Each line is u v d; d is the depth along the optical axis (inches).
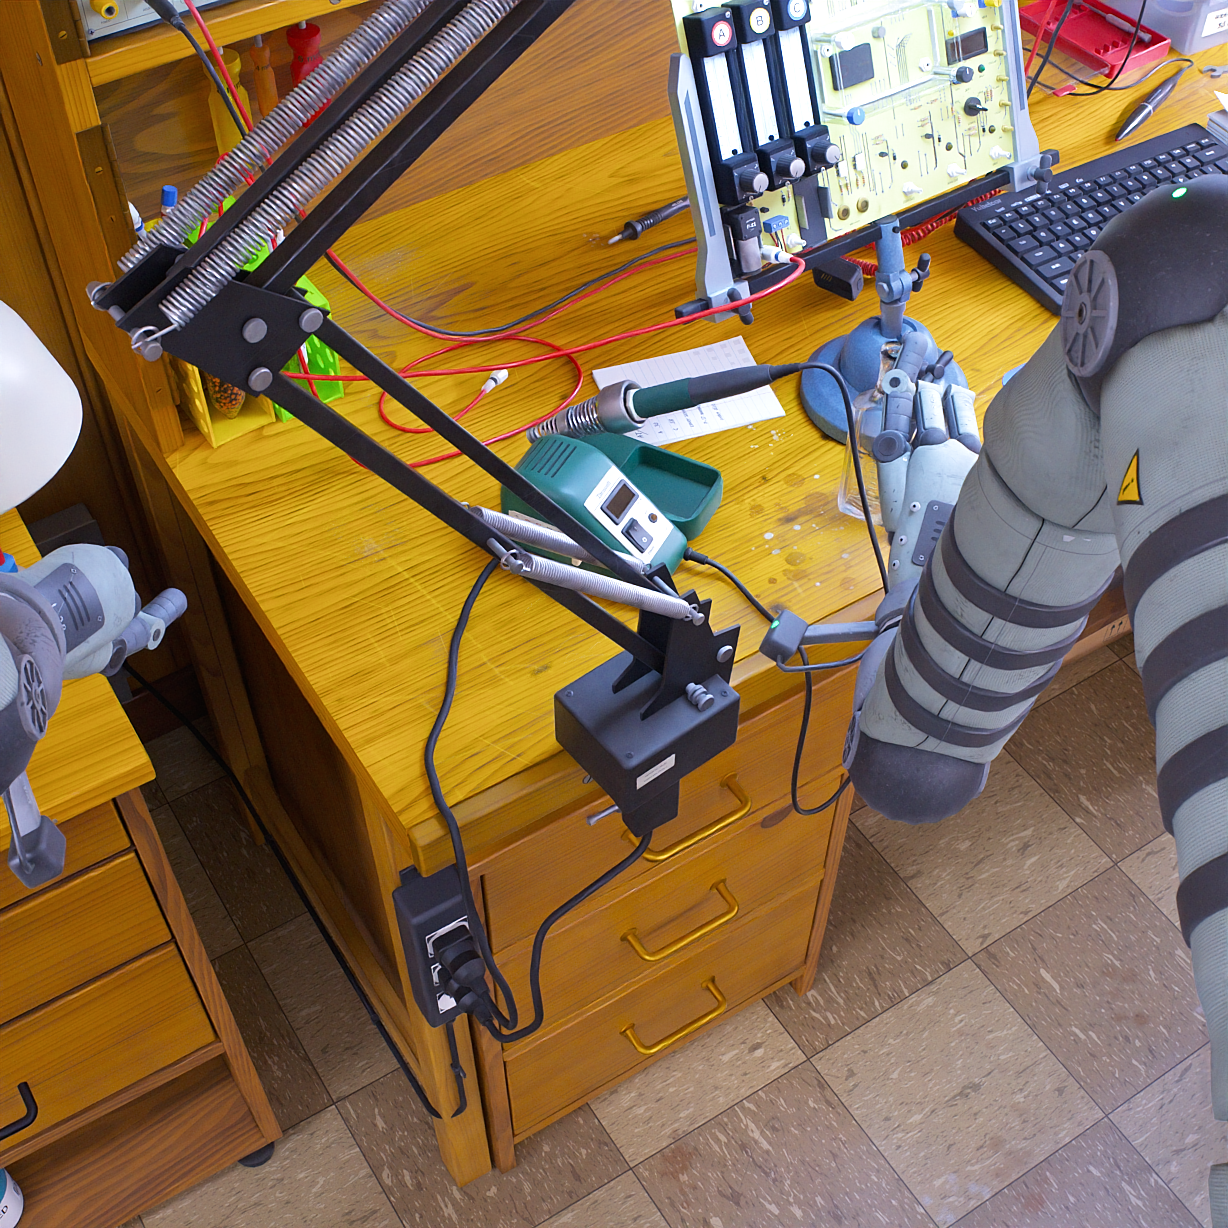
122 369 47.56
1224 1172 16.54
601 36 55.31
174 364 47.15
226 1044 54.93
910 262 53.69
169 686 75.88
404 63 22.26
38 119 42.46
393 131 23.31
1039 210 54.22
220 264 21.66
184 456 47.58
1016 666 28.75
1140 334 20.32
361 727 41.04
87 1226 58.85
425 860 39.32
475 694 41.73
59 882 44.20
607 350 50.66
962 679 29.55
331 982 69.42
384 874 45.91
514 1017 41.79
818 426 48.09
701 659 38.27
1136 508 19.76
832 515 45.93
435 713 41.33
